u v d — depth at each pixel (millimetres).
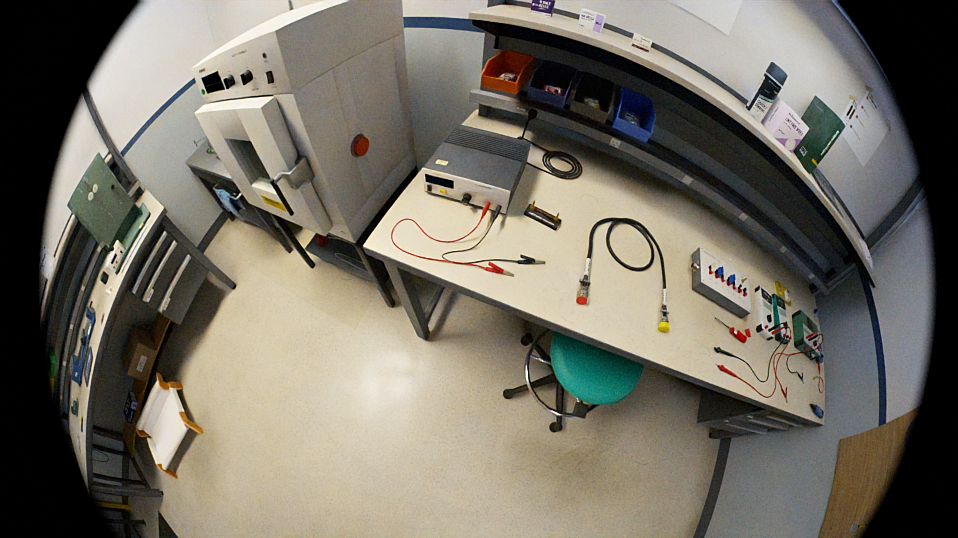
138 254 608
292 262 1591
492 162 720
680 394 1403
